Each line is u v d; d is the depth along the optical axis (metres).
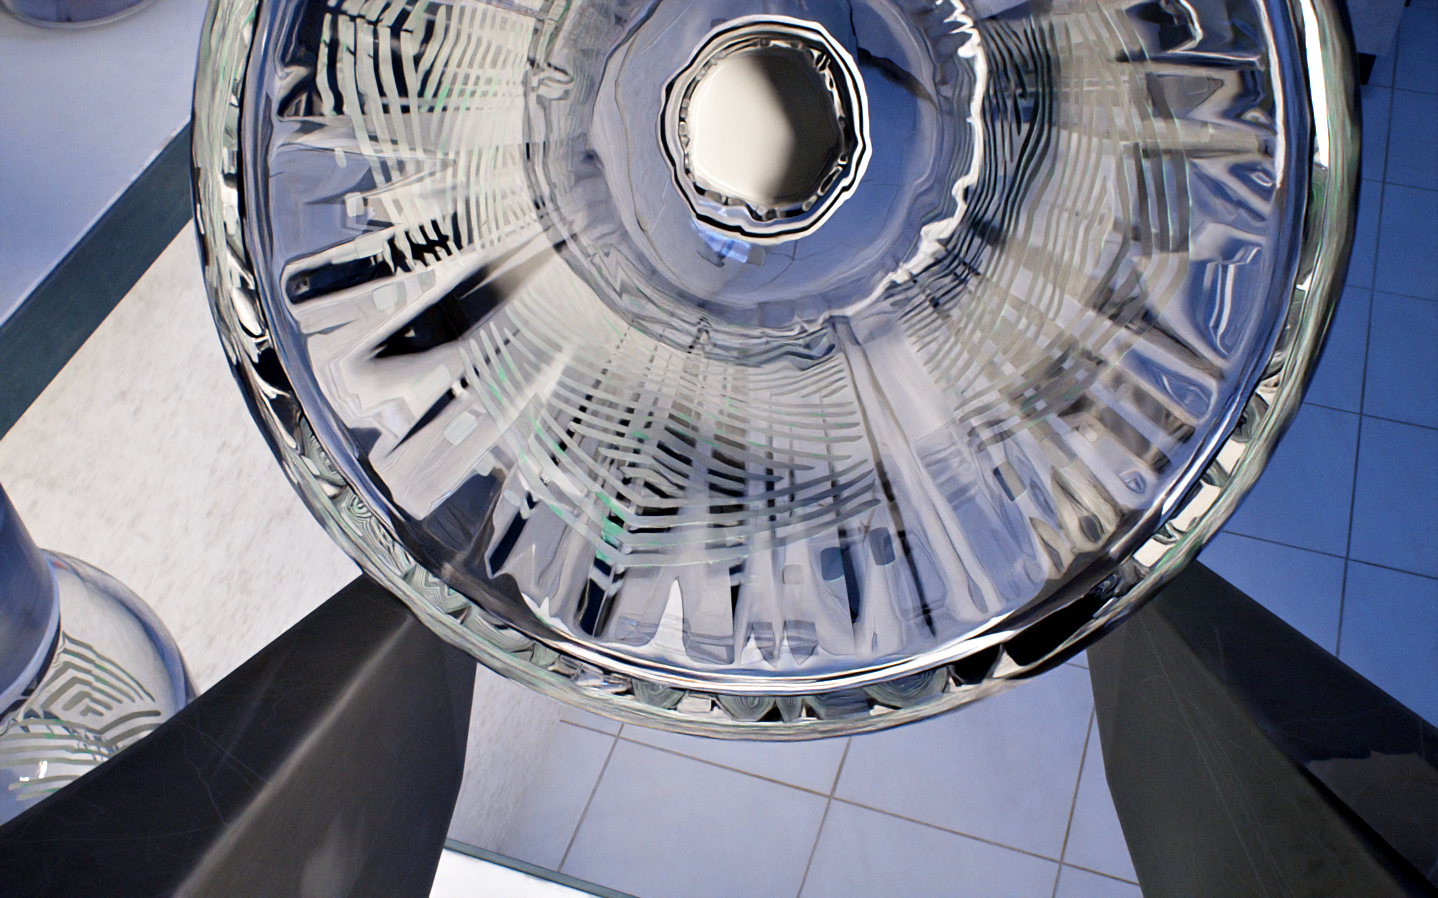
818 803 1.409
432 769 0.114
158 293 0.695
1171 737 0.104
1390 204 1.918
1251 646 0.099
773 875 1.364
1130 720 0.111
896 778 1.422
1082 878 1.347
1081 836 1.374
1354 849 0.080
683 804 1.416
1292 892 0.087
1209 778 0.098
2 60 0.690
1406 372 1.727
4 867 0.081
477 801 1.226
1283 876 0.088
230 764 0.089
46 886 0.079
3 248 0.602
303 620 0.107
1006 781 1.414
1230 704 0.094
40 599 0.227
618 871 1.375
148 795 0.087
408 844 0.110
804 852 1.378
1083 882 1.345
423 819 0.113
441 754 0.115
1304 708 0.092
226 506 0.787
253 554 0.822
